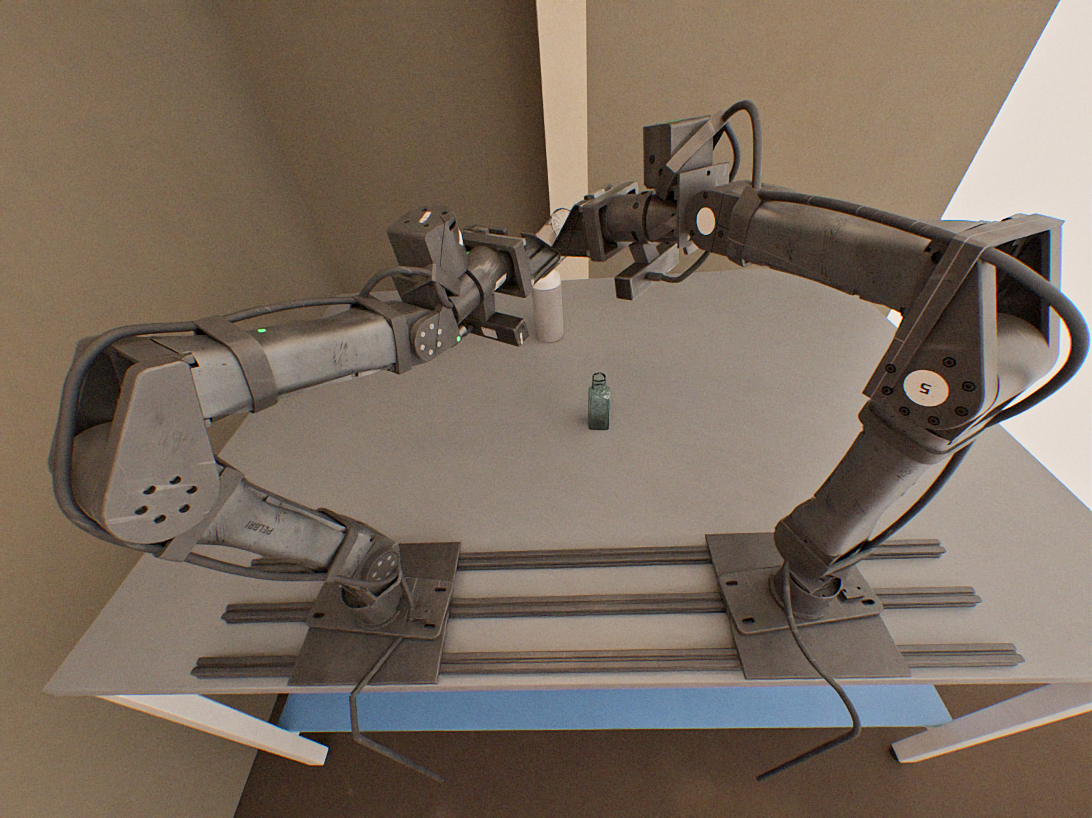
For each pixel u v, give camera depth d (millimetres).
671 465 760
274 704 1201
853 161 1309
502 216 1599
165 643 594
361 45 1251
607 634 565
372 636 557
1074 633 529
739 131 1242
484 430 855
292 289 1420
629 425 838
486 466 787
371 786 1058
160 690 554
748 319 1077
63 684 565
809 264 350
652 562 623
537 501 724
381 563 497
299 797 1052
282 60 1267
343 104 1346
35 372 703
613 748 1080
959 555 609
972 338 257
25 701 658
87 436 283
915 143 1282
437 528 699
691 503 701
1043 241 266
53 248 742
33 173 721
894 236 292
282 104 1339
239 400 314
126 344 283
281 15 1200
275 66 1276
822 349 970
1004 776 995
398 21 1219
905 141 1277
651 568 626
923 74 1167
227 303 1131
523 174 1504
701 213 440
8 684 640
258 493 354
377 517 722
